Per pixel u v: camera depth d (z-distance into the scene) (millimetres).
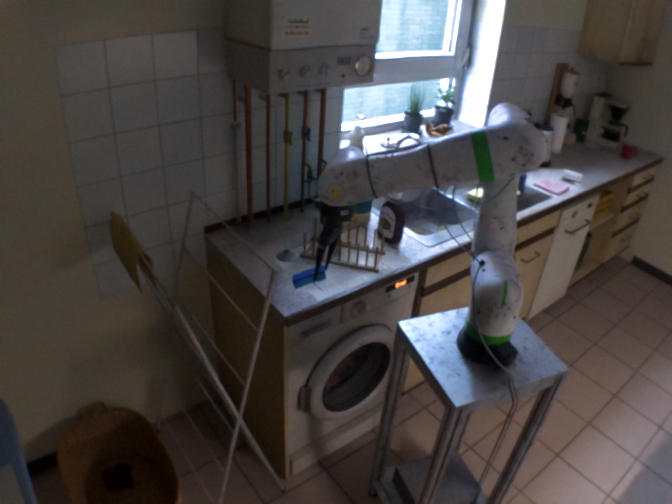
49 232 1485
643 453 2129
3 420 1100
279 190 2008
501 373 1304
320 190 1173
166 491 1858
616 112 3130
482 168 1065
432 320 1481
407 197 2337
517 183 1294
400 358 1500
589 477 2023
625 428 2265
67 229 1521
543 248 2500
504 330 1281
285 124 1797
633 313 3099
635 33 2695
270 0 1295
